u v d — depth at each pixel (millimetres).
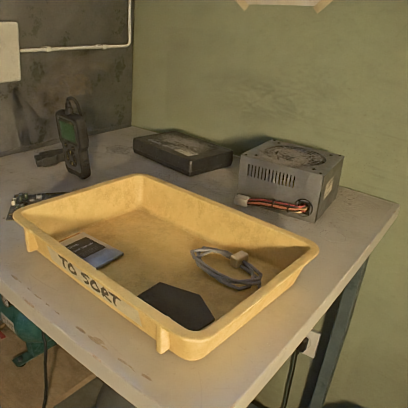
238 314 373
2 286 480
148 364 379
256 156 711
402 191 797
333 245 618
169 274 511
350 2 749
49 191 726
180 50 1031
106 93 1064
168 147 887
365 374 968
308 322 454
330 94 832
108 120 1099
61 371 1243
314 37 815
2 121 853
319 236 642
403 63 725
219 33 948
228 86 977
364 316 928
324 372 957
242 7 889
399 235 825
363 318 931
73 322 422
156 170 861
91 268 422
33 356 1267
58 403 1267
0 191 710
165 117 1128
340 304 879
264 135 957
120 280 491
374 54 753
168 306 449
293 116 898
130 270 512
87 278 445
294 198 686
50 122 954
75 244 533
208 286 494
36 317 440
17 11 799
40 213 551
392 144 783
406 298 852
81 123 716
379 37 737
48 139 964
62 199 575
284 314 461
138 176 676
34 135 929
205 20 960
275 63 886
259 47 897
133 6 1040
